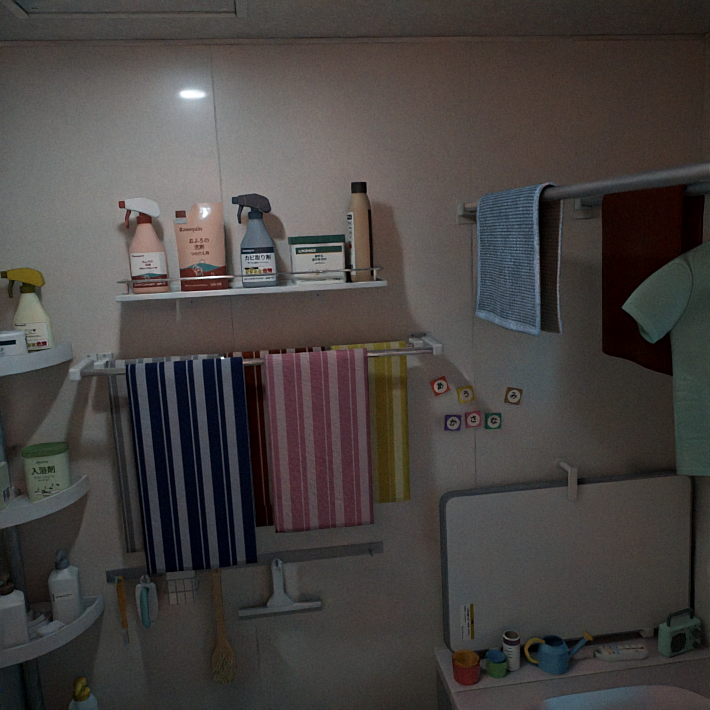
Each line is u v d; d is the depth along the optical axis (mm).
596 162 1840
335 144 1738
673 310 1186
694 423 1224
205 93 1674
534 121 1797
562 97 1796
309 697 2010
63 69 1621
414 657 2034
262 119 1703
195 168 1702
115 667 1910
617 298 1647
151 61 1645
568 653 1934
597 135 1827
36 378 1740
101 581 1860
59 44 1600
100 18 1460
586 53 1784
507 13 1555
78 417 1772
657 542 1994
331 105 1720
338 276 1682
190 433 1660
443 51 1733
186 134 1685
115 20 1477
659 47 1807
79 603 1783
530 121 1796
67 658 1886
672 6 1560
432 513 1959
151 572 1713
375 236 1794
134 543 1768
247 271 1674
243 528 1726
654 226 1471
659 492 1972
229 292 1631
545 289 1364
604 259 1694
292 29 1600
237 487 1704
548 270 1350
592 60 1789
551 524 1940
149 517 1687
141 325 1753
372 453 1811
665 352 1465
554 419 1958
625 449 2007
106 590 1866
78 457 1791
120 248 1712
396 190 1780
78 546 1834
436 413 1906
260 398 1742
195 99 1673
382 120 1743
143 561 1866
